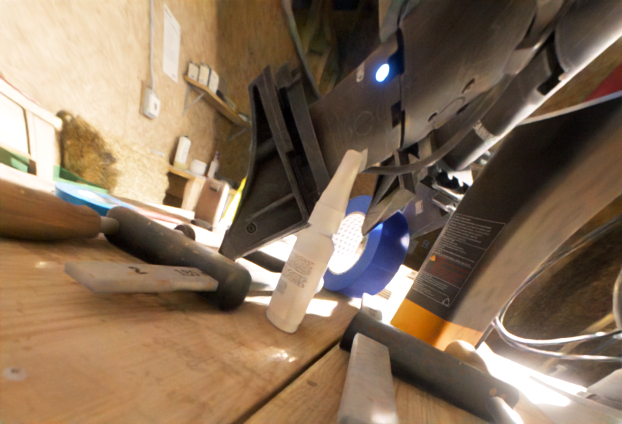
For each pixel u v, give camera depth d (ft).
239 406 0.501
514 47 0.796
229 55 9.954
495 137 1.188
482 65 0.795
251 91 0.823
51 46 6.735
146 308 0.676
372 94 0.812
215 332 0.703
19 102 4.683
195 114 9.777
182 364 0.543
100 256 0.841
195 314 0.746
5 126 4.715
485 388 0.832
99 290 0.544
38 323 0.490
